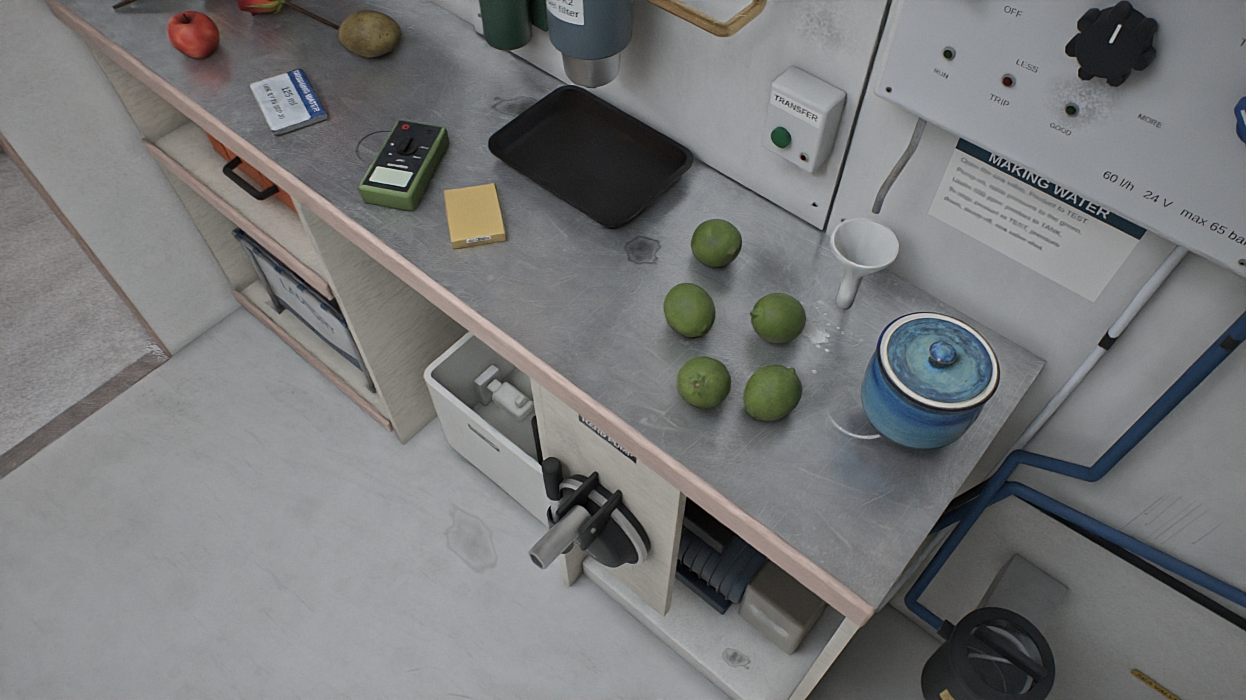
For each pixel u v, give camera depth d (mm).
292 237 1623
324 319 1918
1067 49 697
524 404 1904
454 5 1447
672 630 1695
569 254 1157
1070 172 790
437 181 1233
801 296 1119
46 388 2084
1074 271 953
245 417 2042
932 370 915
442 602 1794
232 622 1766
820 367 1056
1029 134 793
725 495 957
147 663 1718
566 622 1772
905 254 1107
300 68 1375
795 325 1034
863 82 979
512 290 1121
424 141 1231
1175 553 1130
